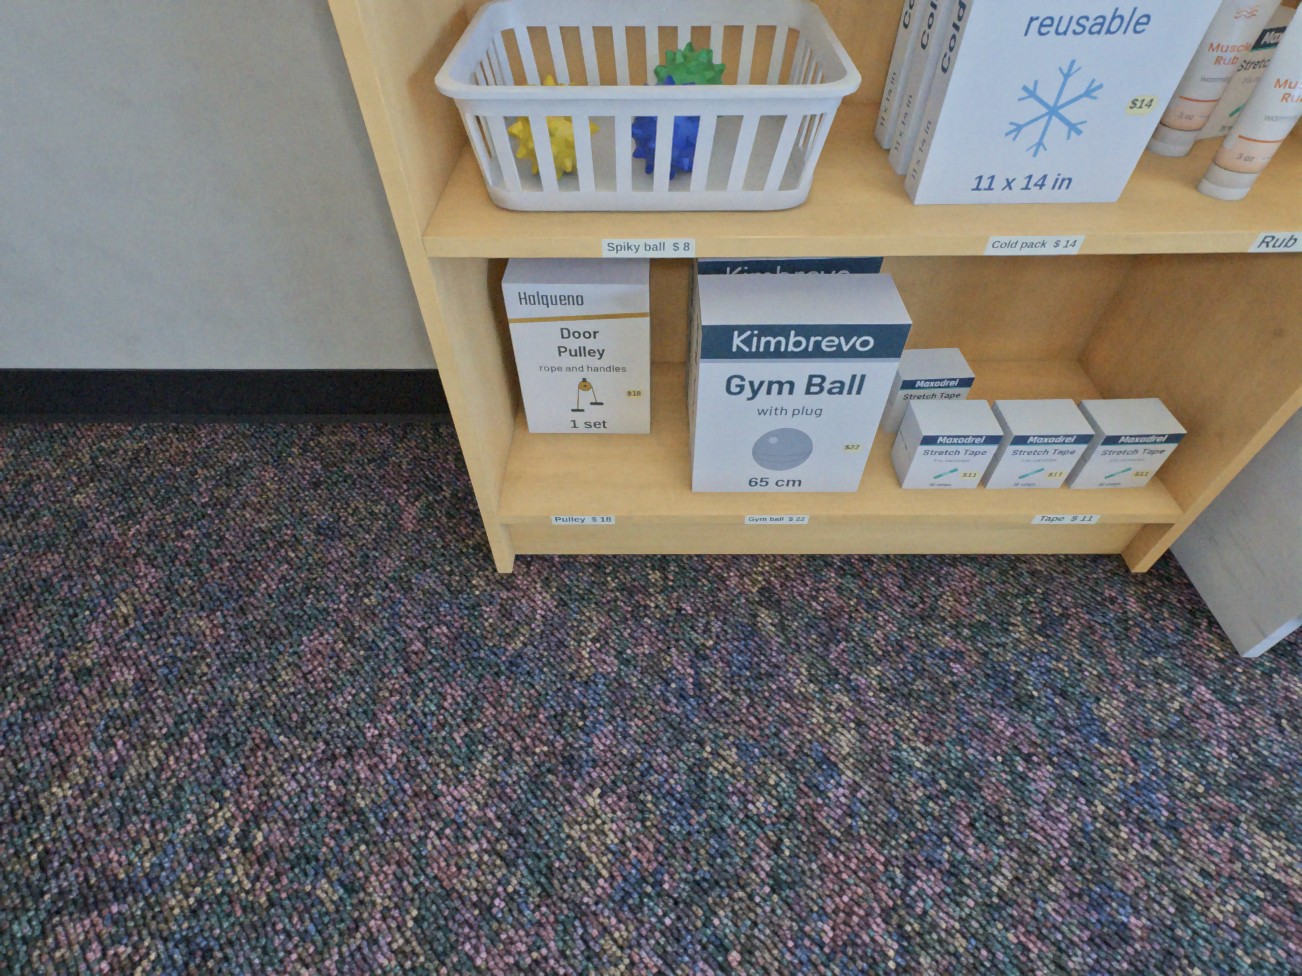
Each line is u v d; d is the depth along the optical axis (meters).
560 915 0.627
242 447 1.046
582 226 0.555
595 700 0.767
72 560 0.903
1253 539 0.784
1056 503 0.807
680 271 0.888
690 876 0.648
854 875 0.648
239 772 0.716
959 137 0.538
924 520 0.805
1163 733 0.741
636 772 0.713
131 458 1.031
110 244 0.872
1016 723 0.748
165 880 0.649
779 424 0.739
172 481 0.998
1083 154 0.548
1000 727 0.745
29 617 0.845
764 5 0.649
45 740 0.741
